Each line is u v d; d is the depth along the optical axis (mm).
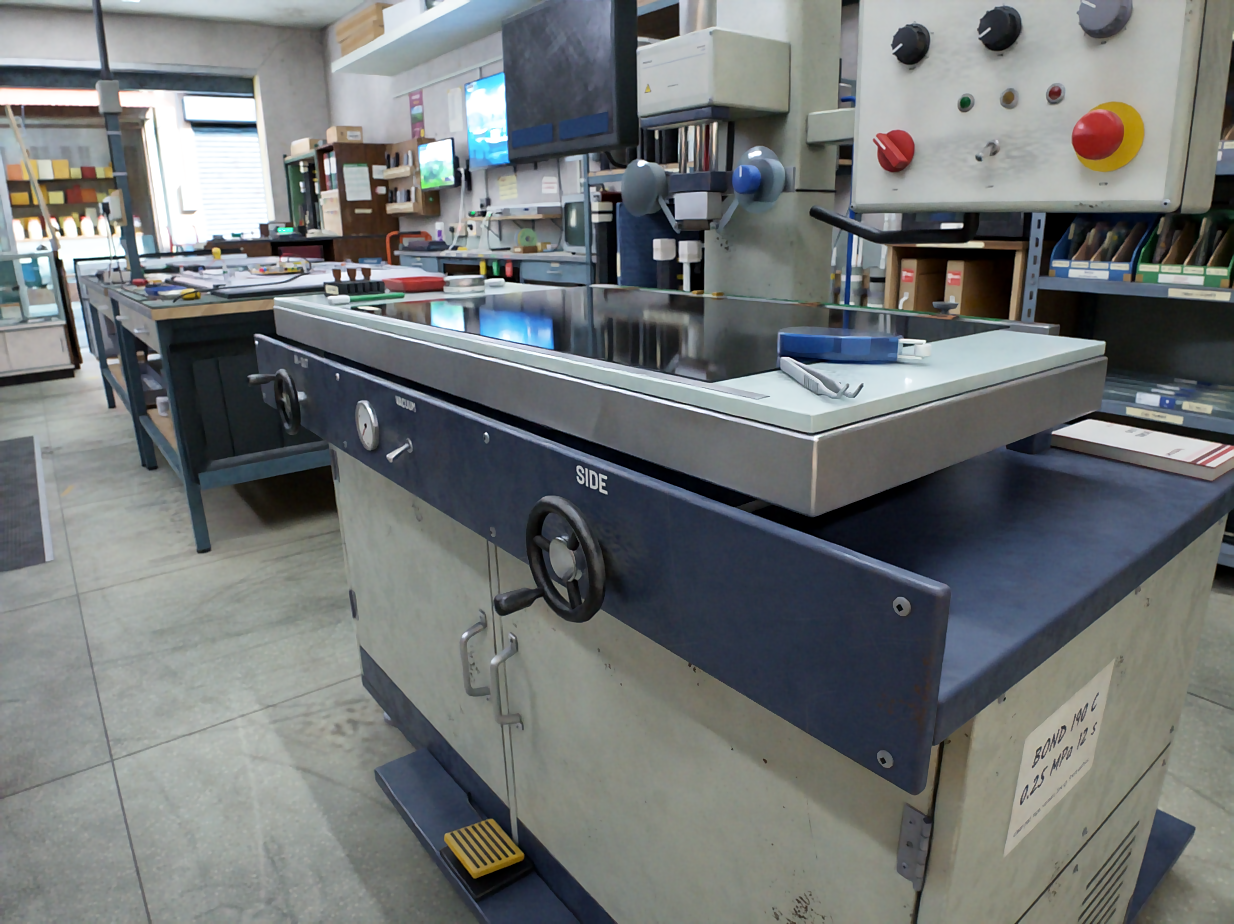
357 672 1758
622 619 581
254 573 2275
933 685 378
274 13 6774
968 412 525
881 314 850
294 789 1382
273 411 2445
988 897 568
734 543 468
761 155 1069
